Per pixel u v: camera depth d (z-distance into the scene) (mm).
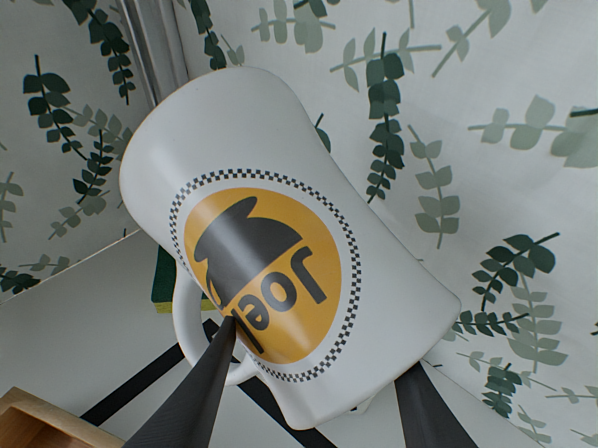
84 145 307
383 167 232
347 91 216
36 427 259
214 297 137
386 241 129
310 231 118
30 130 274
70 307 337
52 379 296
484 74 165
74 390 292
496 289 230
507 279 220
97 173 329
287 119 126
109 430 276
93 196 339
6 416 233
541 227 188
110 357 311
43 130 280
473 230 216
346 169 254
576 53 142
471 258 229
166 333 328
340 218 122
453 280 250
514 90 161
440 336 116
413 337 113
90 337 320
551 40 144
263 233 118
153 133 116
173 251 139
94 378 299
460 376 309
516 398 279
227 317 130
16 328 321
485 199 199
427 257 253
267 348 126
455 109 181
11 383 292
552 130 160
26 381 294
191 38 279
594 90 144
